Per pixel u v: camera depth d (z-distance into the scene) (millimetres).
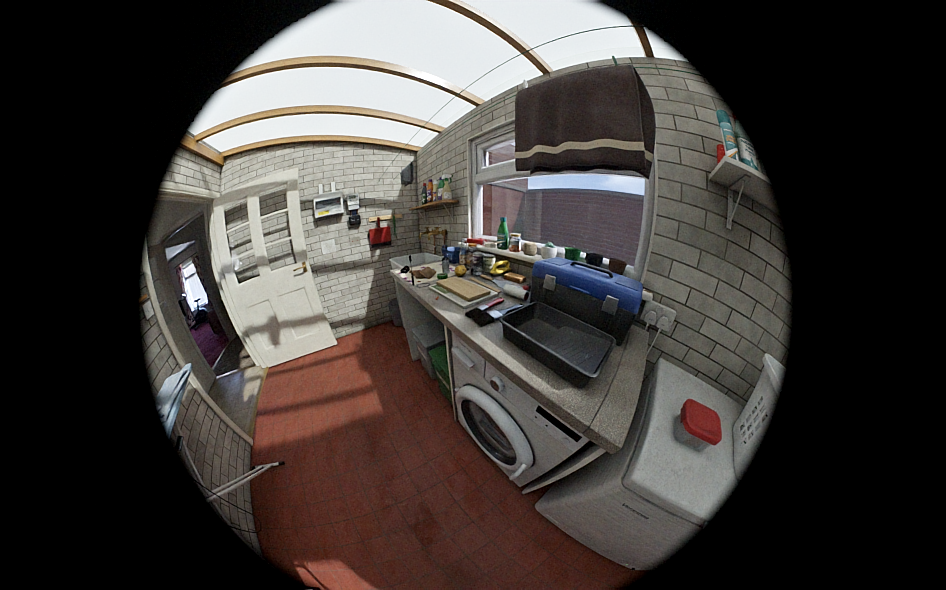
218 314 1160
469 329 549
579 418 256
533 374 375
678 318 381
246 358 1219
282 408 876
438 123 1119
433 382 1400
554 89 257
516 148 470
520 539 345
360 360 1583
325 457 671
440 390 1326
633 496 122
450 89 622
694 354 315
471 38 228
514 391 461
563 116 294
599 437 216
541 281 611
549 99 292
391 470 717
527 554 252
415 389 1324
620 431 204
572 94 231
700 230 235
